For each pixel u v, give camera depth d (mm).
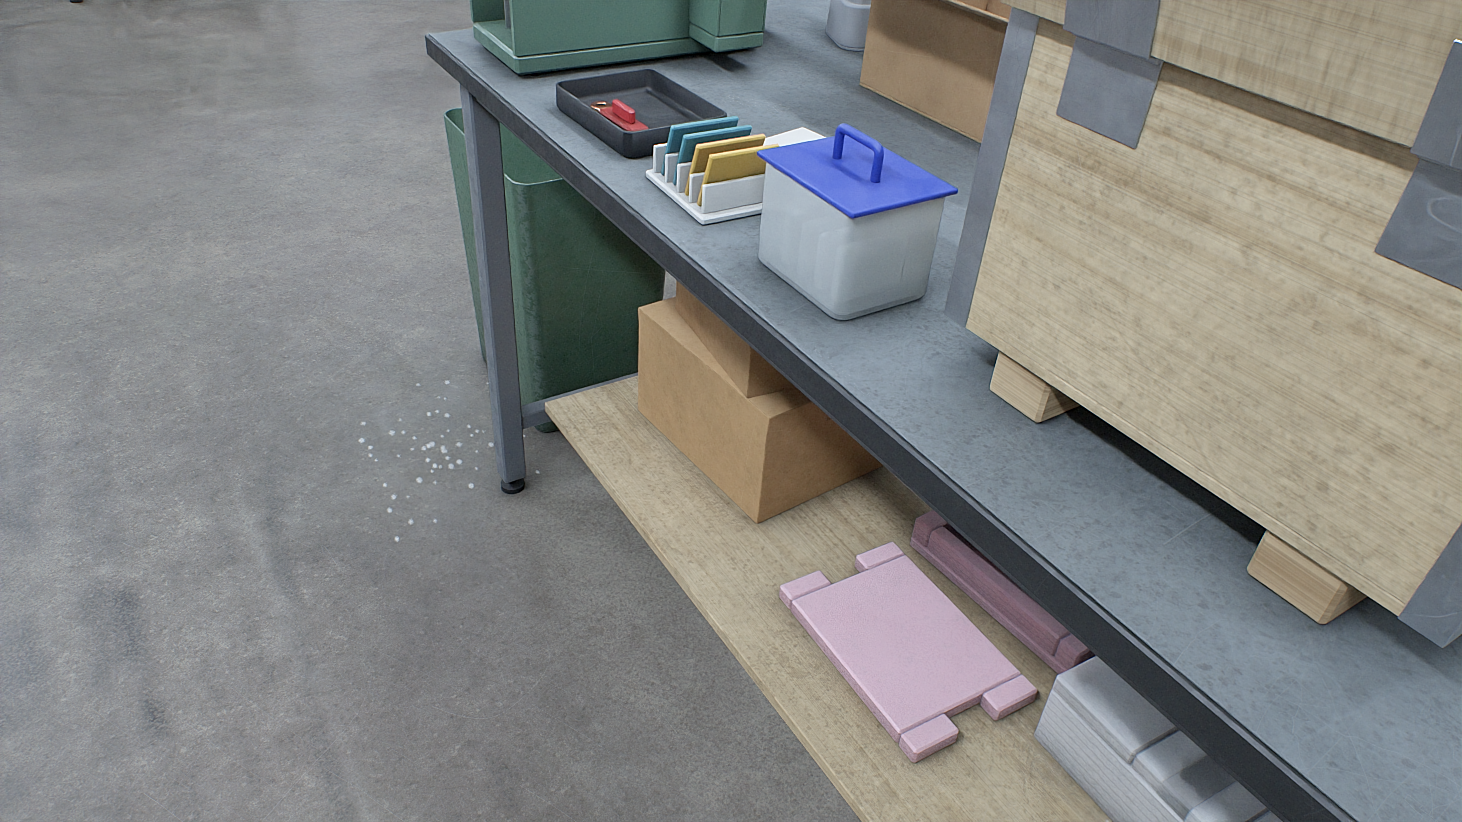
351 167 2836
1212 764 1074
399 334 2172
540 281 1716
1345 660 559
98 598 1541
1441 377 481
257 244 2449
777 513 1512
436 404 1981
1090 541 623
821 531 1493
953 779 1170
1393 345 495
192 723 1376
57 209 2526
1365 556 537
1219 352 574
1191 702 540
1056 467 680
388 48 3671
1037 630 1309
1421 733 523
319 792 1305
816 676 1277
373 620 1537
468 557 1654
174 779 1309
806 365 771
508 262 1525
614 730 1405
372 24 3882
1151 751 1083
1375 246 489
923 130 1173
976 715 1245
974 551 1453
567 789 1329
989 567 1376
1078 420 726
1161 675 553
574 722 1412
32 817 1259
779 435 1413
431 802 1303
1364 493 528
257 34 3697
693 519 1496
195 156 2827
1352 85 461
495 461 1853
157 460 1800
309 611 1544
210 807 1281
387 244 2491
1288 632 573
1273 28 480
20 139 2839
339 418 1927
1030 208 659
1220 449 591
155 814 1270
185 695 1411
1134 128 577
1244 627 574
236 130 2990
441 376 2058
